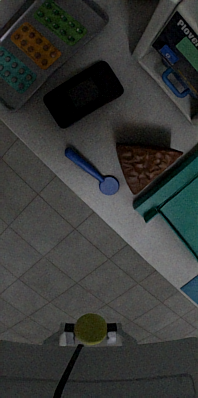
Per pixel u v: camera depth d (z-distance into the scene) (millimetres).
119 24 323
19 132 387
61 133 388
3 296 1662
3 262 1544
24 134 388
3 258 1532
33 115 378
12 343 150
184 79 252
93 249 1495
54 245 1487
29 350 143
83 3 307
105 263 1532
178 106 357
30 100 369
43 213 1413
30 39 327
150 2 308
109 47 339
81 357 140
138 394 107
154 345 150
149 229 447
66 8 311
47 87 362
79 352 142
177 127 383
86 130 387
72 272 1559
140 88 362
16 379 116
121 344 178
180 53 205
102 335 177
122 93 353
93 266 1540
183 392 106
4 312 1731
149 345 151
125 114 377
